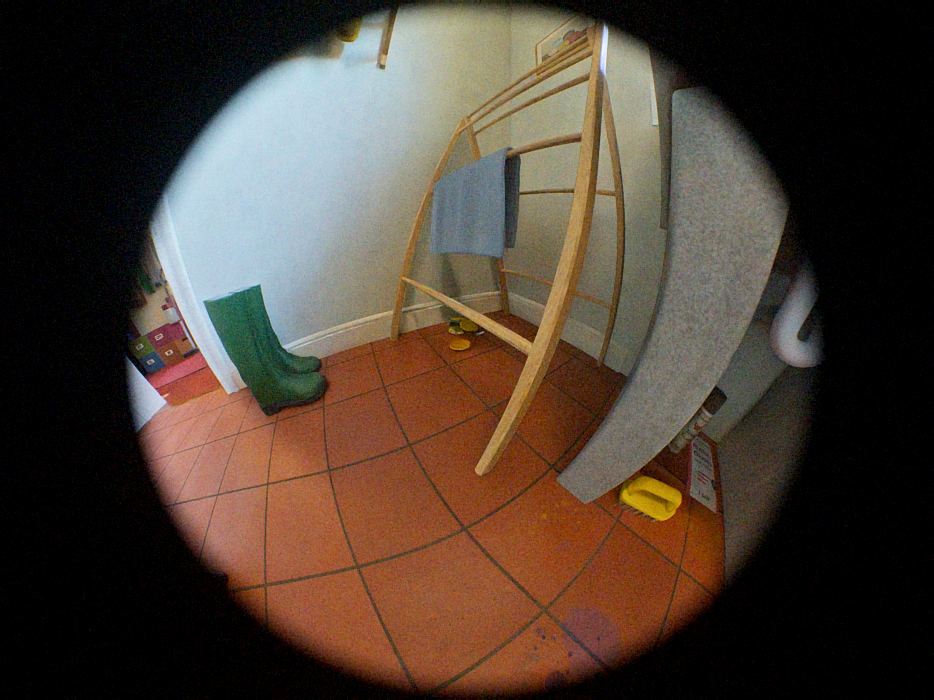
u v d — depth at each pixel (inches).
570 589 2.77
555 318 6.96
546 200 22.30
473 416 16.04
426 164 17.12
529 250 29.66
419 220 20.09
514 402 8.63
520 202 26.52
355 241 18.45
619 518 6.01
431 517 7.99
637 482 6.38
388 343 26.08
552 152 15.88
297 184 8.27
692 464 6.22
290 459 8.05
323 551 3.39
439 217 17.12
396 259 23.46
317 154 7.37
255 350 8.59
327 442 11.12
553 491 9.55
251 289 8.57
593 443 7.38
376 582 3.02
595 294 22.37
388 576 3.60
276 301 13.88
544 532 6.82
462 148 17.62
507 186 10.60
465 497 9.57
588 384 19.64
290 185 7.66
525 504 8.95
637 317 17.53
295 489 6.13
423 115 10.67
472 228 13.59
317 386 14.95
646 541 3.46
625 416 5.73
